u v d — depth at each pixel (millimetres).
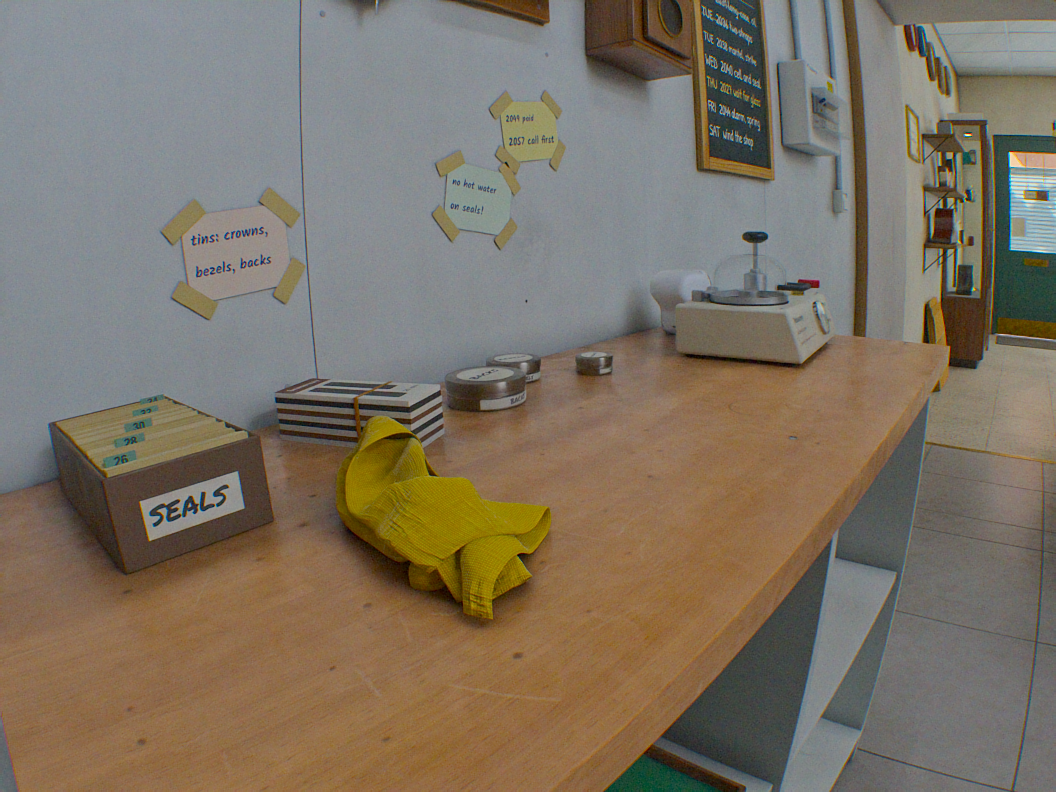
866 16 2135
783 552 343
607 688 243
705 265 1307
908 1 2234
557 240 954
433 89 752
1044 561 1655
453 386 669
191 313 569
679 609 298
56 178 452
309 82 628
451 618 300
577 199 978
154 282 537
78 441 376
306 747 207
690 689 262
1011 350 4927
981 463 2539
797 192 1694
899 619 1538
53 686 217
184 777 182
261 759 198
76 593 298
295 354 661
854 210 2180
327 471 504
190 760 191
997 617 1440
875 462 495
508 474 490
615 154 1039
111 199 494
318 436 572
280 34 592
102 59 462
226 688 237
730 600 301
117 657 247
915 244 3301
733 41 1321
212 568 342
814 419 582
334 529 399
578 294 1004
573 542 376
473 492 358
